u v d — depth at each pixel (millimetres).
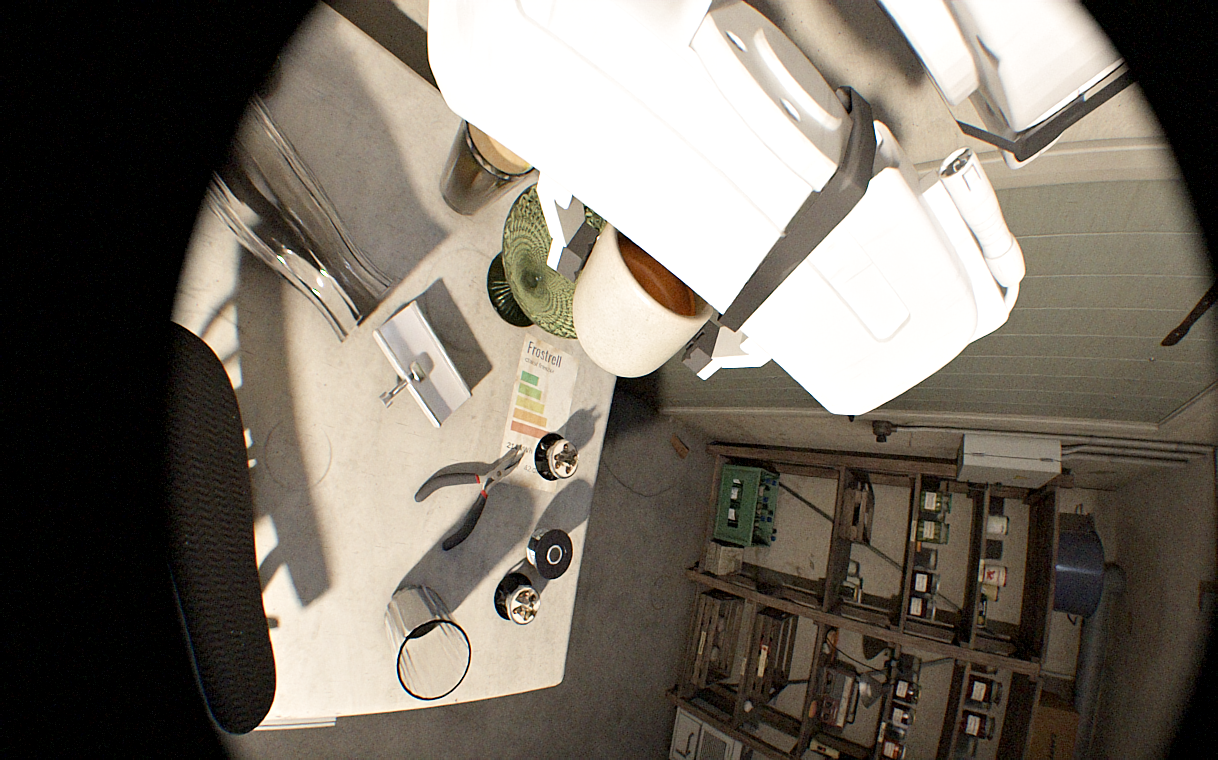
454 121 300
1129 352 494
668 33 63
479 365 362
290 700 207
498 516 390
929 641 1318
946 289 93
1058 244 384
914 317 104
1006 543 1526
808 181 74
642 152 89
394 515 295
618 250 131
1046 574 1136
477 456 366
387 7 255
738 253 108
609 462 1611
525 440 415
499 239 365
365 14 255
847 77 308
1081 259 385
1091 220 326
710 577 2022
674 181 94
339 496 253
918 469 1497
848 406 147
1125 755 808
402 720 889
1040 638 1090
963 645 1237
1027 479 1075
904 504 1886
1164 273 322
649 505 1844
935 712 1543
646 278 160
